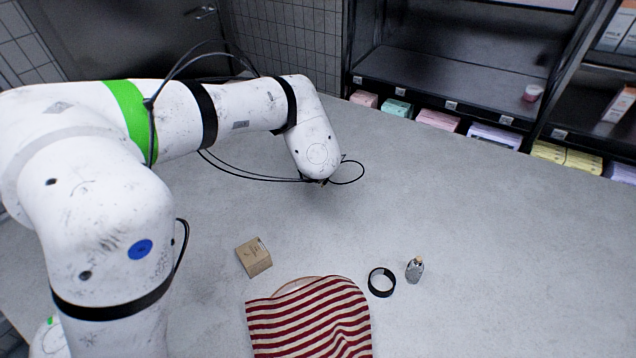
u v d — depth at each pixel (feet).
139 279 0.915
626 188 3.312
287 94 1.971
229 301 2.640
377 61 5.623
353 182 3.531
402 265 2.804
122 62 4.696
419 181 3.501
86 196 0.786
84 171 0.848
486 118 4.554
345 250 2.933
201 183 3.617
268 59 6.119
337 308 2.483
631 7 3.117
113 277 0.860
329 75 5.551
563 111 4.367
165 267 1.002
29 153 0.910
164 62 5.253
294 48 5.604
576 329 2.381
